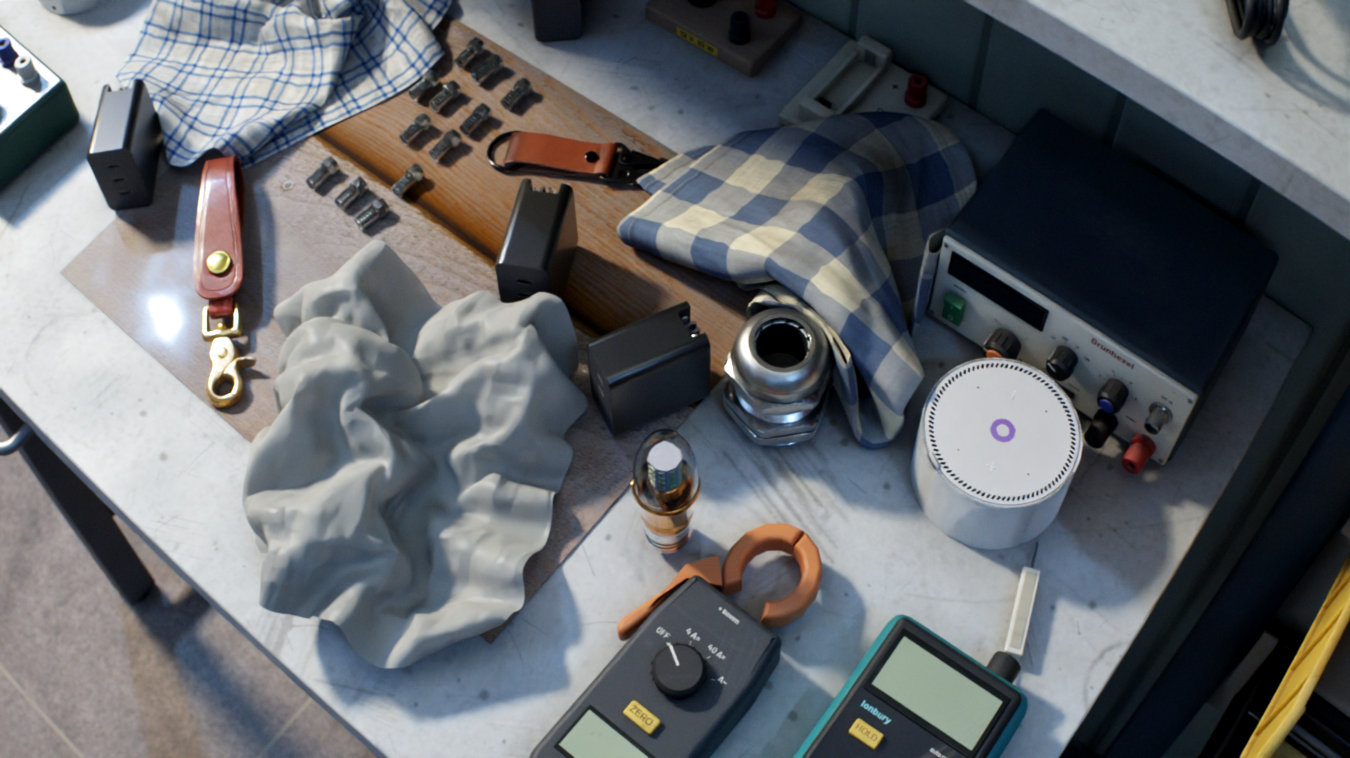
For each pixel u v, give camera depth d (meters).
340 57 0.987
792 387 0.808
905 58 0.998
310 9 1.014
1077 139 0.865
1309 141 0.529
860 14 0.997
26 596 1.692
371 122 0.982
